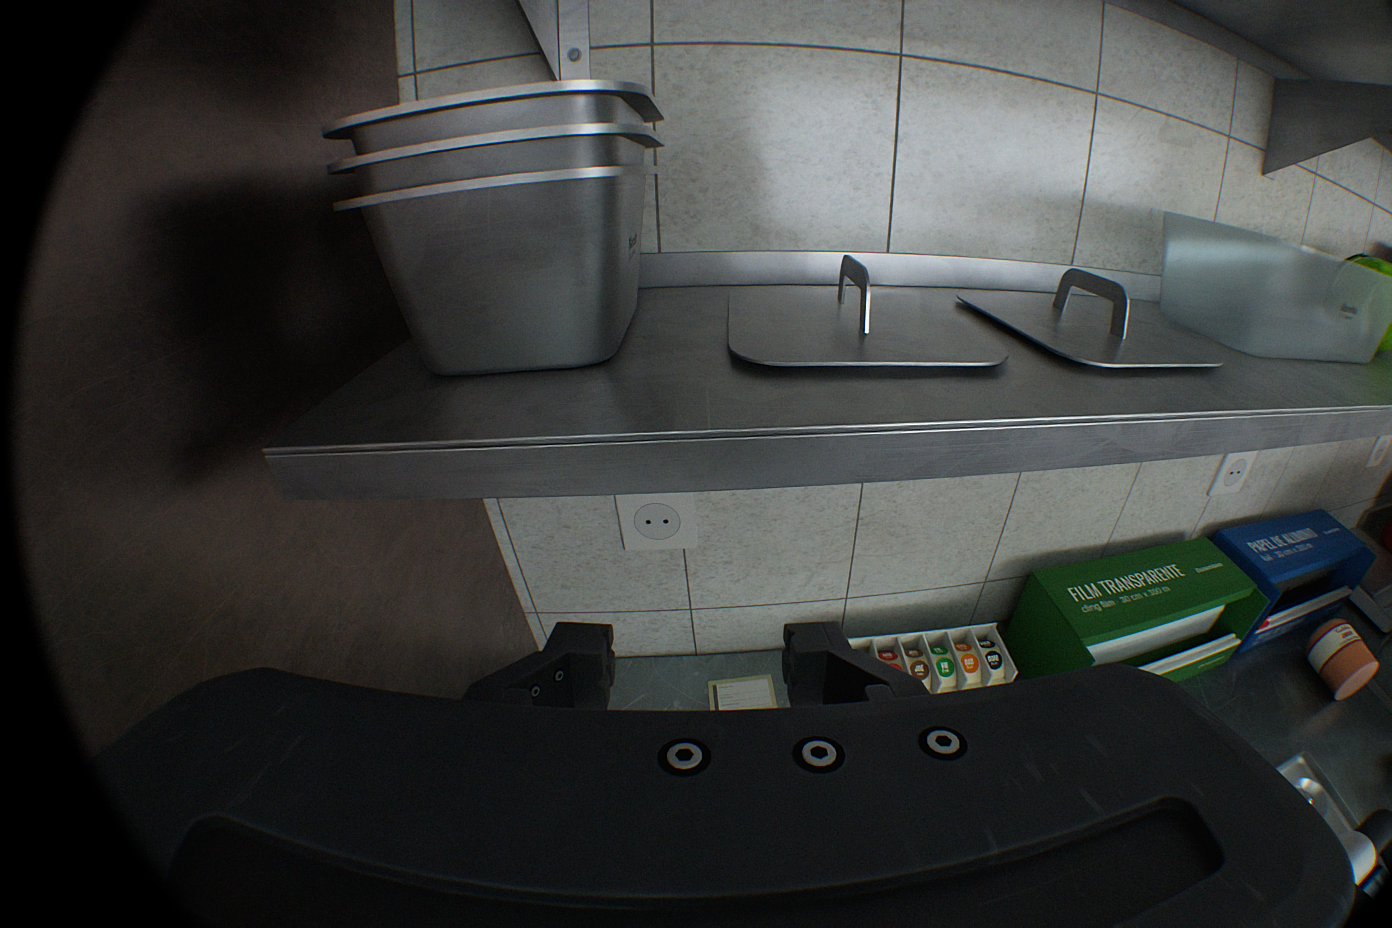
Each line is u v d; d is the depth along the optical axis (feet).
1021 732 0.248
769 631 2.161
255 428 0.686
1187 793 0.182
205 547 0.552
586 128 0.600
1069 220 1.430
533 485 0.673
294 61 0.653
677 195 1.300
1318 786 1.208
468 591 1.498
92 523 0.346
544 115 0.612
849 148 1.284
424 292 0.715
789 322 1.027
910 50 1.164
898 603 2.169
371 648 0.965
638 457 0.670
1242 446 0.808
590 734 0.240
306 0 0.627
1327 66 1.006
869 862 0.172
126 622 0.377
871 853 0.177
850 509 1.876
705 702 1.957
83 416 0.340
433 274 0.702
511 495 0.677
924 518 1.942
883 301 1.209
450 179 0.632
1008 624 2.305
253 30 0.524
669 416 0.695
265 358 0.710
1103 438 0.747
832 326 1.008
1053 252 1.478
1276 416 0.786
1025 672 2.019
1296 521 2.186
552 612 1.982
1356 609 2.036
